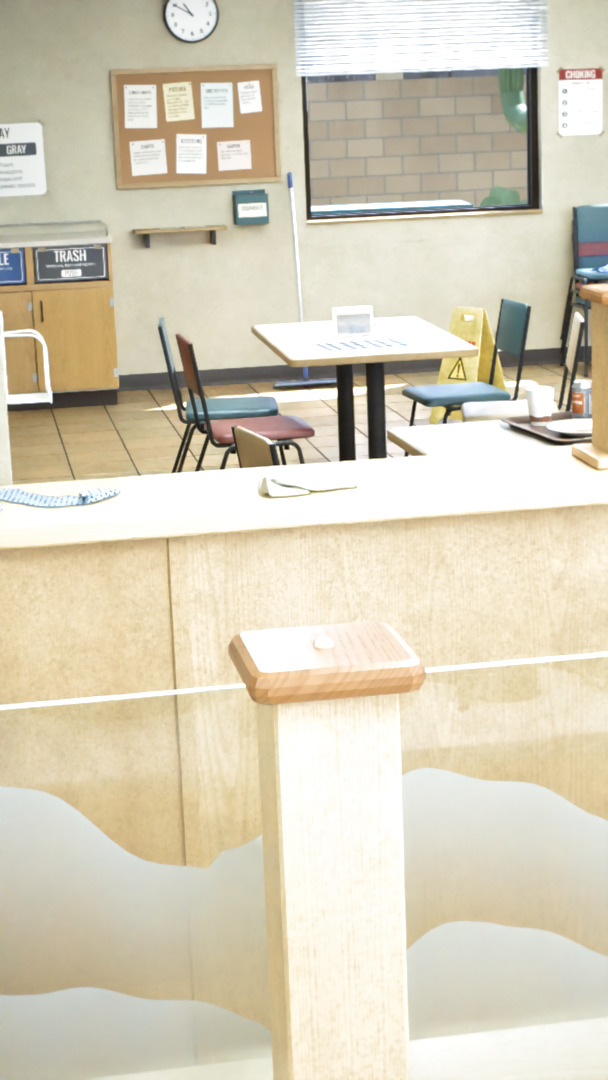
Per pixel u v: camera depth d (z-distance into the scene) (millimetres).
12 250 11275
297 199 12090
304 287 12215
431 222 12264
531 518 3302
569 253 12458
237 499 3230
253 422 8157
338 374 8723
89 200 11876
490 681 3353
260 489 3257
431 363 12453
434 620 3312
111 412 11375
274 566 3244
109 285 11410
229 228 12057
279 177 12019
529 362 12561
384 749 1428
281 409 11236
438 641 3321
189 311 12124
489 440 5841
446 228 12288
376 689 1398
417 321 8775
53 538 3128
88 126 11782
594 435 3447
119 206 11915
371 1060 1480
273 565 3243
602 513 3322
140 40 11726
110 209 11909
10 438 10637
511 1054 1615
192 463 9725
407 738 3349
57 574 3184
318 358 7739
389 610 3294
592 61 12219
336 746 1421
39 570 3178
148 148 11856
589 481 3267
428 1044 1719
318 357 7751
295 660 1417
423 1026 3472
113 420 11087
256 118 11929
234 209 11980
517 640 3345
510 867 3434
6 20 11571
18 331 3491
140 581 3210
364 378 12281
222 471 3470
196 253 12055
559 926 3475
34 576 3178
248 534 3224
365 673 1395
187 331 12149
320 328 8662
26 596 3183
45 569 3179
